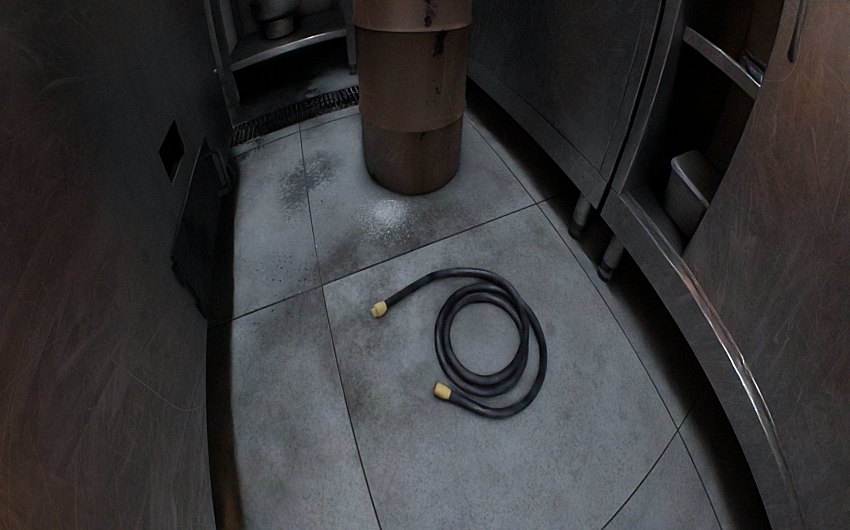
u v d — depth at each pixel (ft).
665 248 1.449
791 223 0.613
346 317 1.921
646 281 2.097
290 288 2.033
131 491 0.466
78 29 0.393
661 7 1.019
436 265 2.175
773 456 0.613
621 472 1.306
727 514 0.921
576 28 1.636
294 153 3.000
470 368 1.739
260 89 4.146
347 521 1.238
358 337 1.843
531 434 1.500
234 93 3.517
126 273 0.736
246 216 2.454
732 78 0.823
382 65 1.933
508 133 3.264
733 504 0.940
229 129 2.453
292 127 3.332
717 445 1.231
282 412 1.539
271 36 3.686
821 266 0.436
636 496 1.205
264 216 2.451
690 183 1.355
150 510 0.515
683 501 1.100
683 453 1.278
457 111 2.308
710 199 1.281
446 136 2.349
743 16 1.149
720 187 1.033
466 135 3.193
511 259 2.216
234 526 1.125
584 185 1.993
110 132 0.672
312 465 1.388
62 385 0.320
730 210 0.993
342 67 4.432
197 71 1.673
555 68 1.948
